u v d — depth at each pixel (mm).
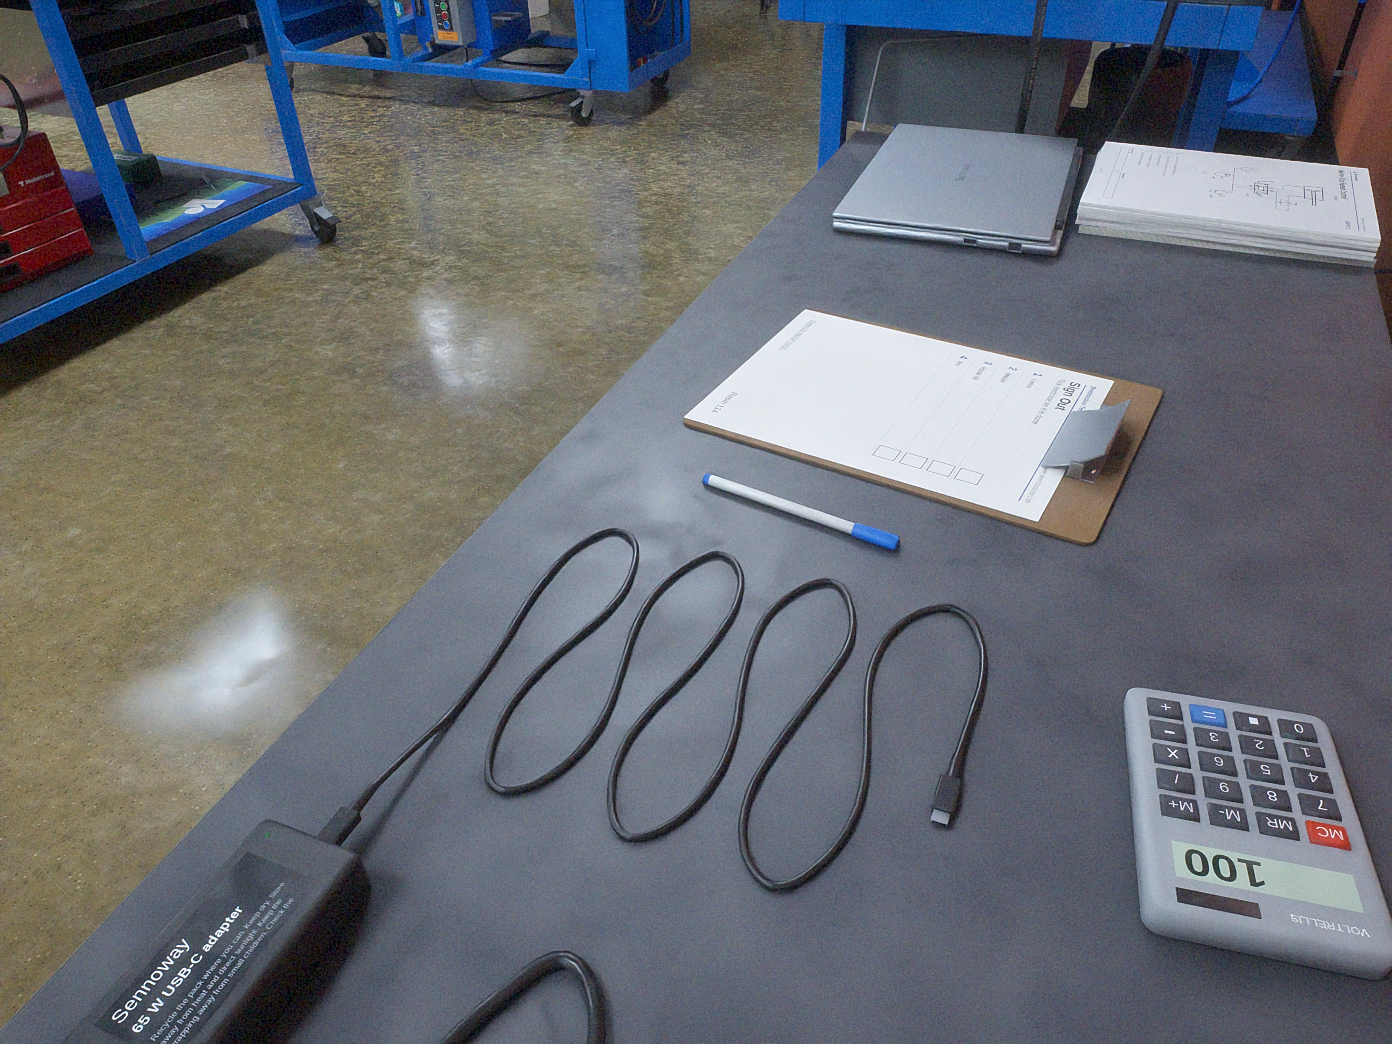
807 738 547
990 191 1130
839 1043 419
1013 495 710
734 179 3423
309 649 1681
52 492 2054
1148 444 764
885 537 667
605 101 4193
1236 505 702
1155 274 1000
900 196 1124
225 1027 401
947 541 677
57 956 1261
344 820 489
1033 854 488
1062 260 1031
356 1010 434
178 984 413
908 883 477
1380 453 748
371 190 3411
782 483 734
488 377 2389
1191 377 841
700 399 829
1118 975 439
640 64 4083
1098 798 512
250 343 2551
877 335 904
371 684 585
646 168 3529
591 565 665
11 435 2229
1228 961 443
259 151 3766
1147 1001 430
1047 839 494
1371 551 660
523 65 4688
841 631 611
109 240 2652
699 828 503
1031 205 1094
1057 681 576
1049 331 910
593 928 462
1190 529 682
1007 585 641
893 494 720
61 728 1556
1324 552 660
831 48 1615
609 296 2723
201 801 1442
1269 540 671
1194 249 1046
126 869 1357
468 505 1990
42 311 2358
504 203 3289
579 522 702
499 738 551
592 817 510
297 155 2916
